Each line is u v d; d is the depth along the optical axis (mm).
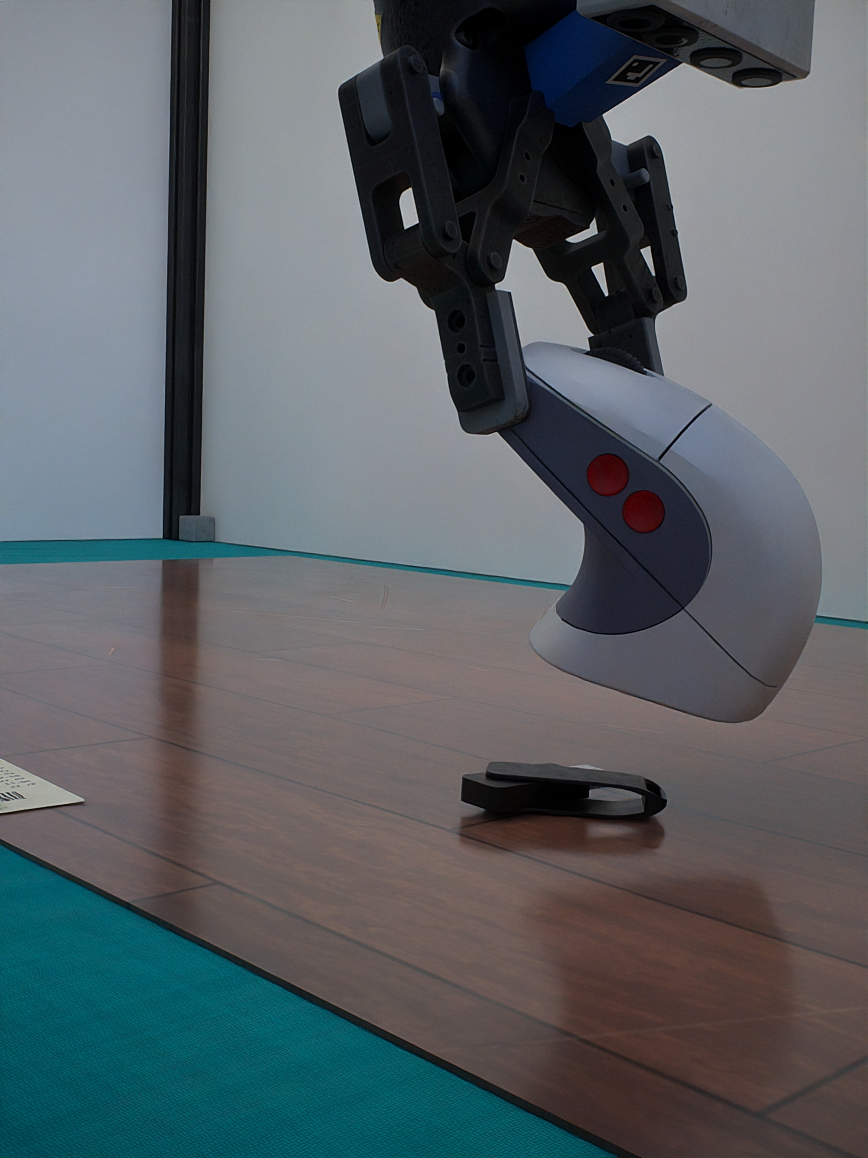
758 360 984
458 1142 208
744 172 987
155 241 1475
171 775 426
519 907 313
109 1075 227
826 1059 238
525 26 416
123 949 283
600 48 403
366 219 393
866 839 380
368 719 526
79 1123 210
